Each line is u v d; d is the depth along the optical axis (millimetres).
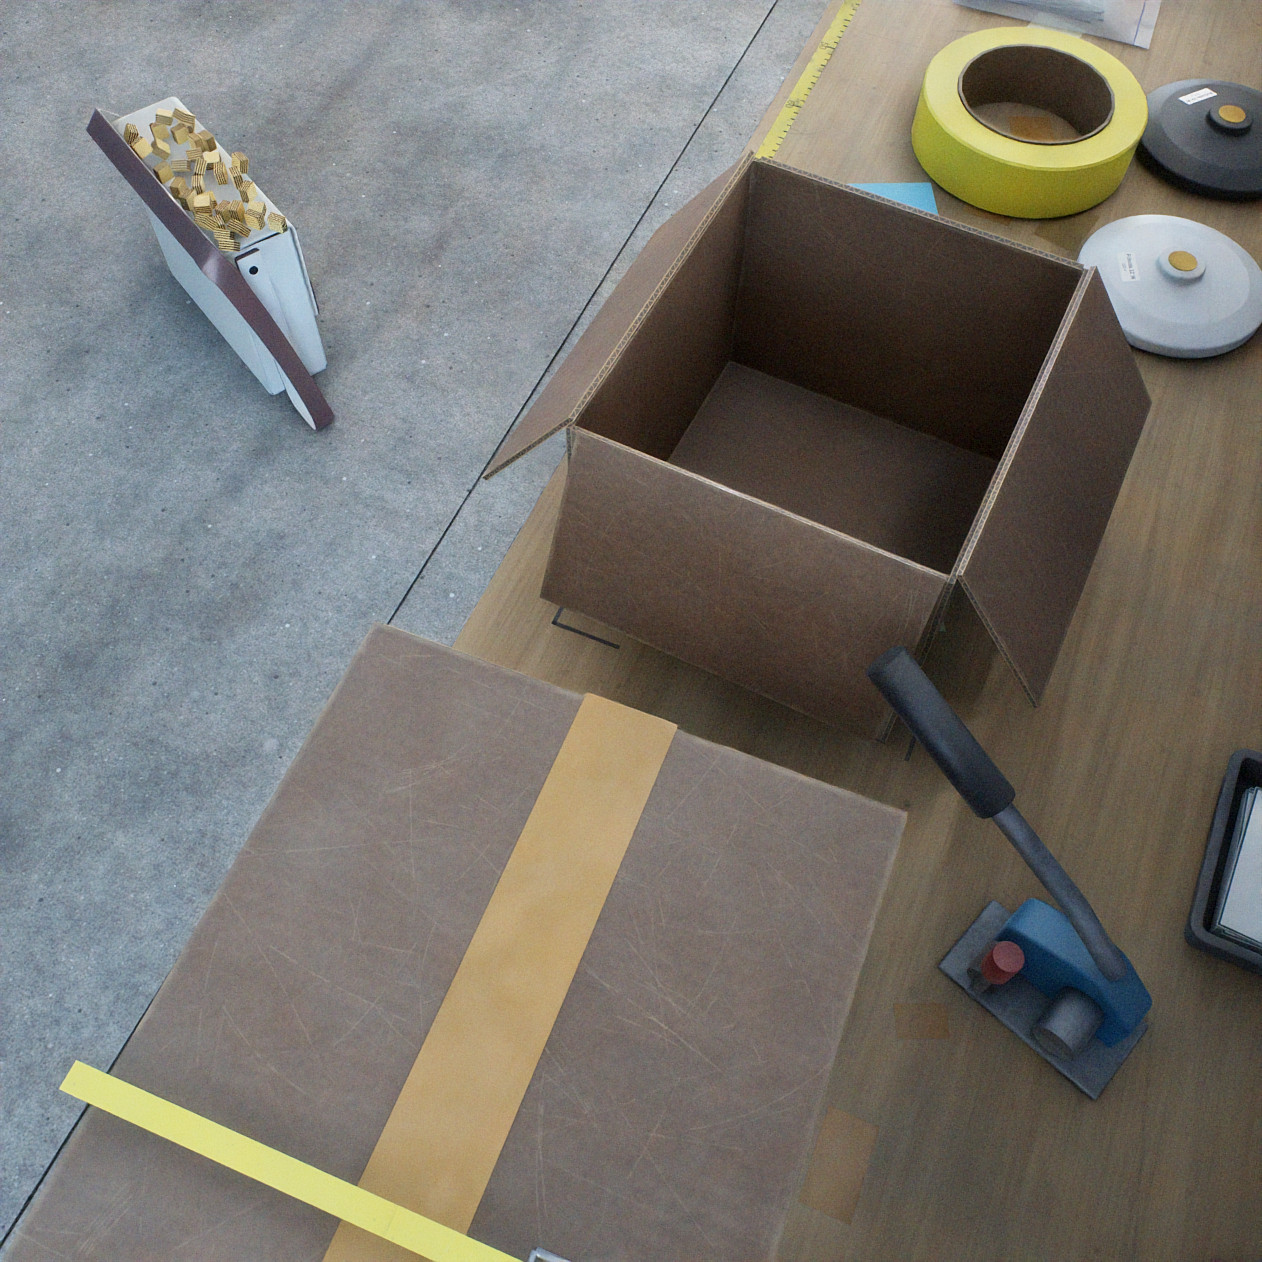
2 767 1694
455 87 2439
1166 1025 753
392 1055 522
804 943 549
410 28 2531
